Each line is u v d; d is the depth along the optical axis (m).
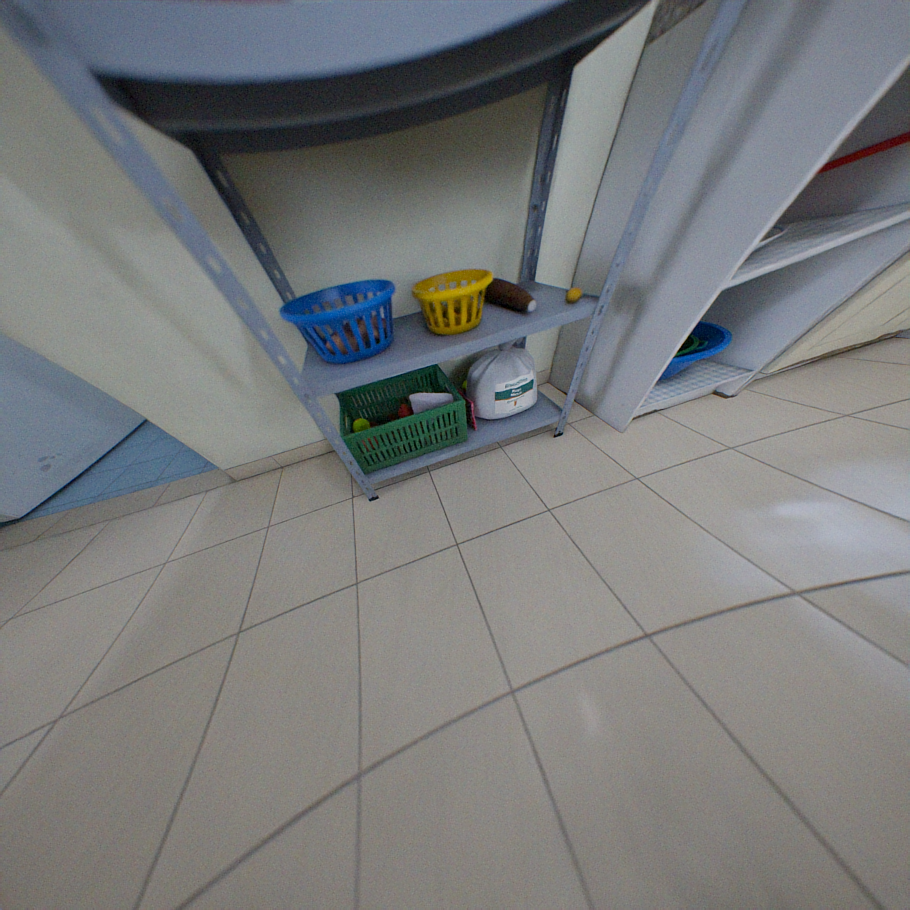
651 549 0.663
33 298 0.649
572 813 0.437
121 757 0.585
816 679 0.508
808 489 0.728
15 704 0.697
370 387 0.940
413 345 0.643
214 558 0.861
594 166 0.762
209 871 0.476
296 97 0.428
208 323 0.728
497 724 0.498
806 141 0.509
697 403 1.005
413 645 0.597
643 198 0.515
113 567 0.910
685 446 0.872
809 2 0.506
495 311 0.723
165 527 0.998
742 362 0.935
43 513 1.167
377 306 0.553
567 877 0.413
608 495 0.785
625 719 0.485
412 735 0.507
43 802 0.578
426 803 0.460
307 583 0.743
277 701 0.579
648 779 0.449
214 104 0.418
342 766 0.501
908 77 0.692
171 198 0.353
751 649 0.532
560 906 0.405
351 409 0.980
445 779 0.470
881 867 0.418
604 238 0.809
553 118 0.670
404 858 0.438
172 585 0.820
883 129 0.711
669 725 0.479
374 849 0.447
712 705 0.490
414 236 0.725
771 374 1.044
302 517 0.919
